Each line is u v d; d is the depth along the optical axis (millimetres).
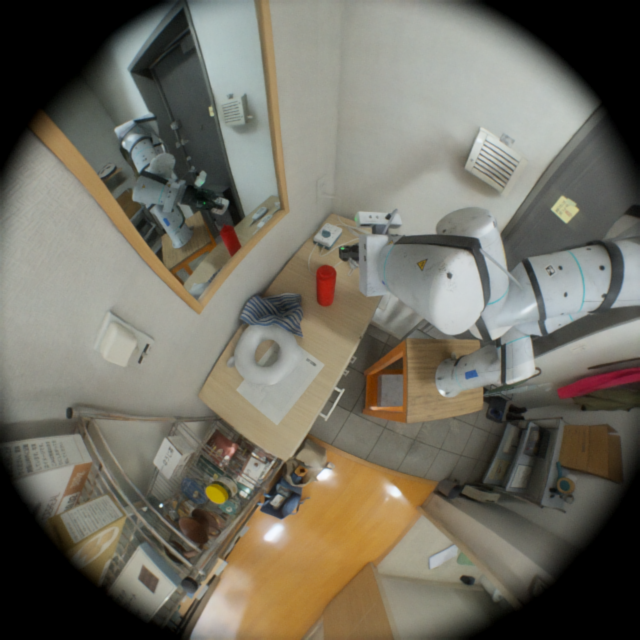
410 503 1064
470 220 189
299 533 952
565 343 489
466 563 569
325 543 899
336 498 1133
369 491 1154
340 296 719
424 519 955
